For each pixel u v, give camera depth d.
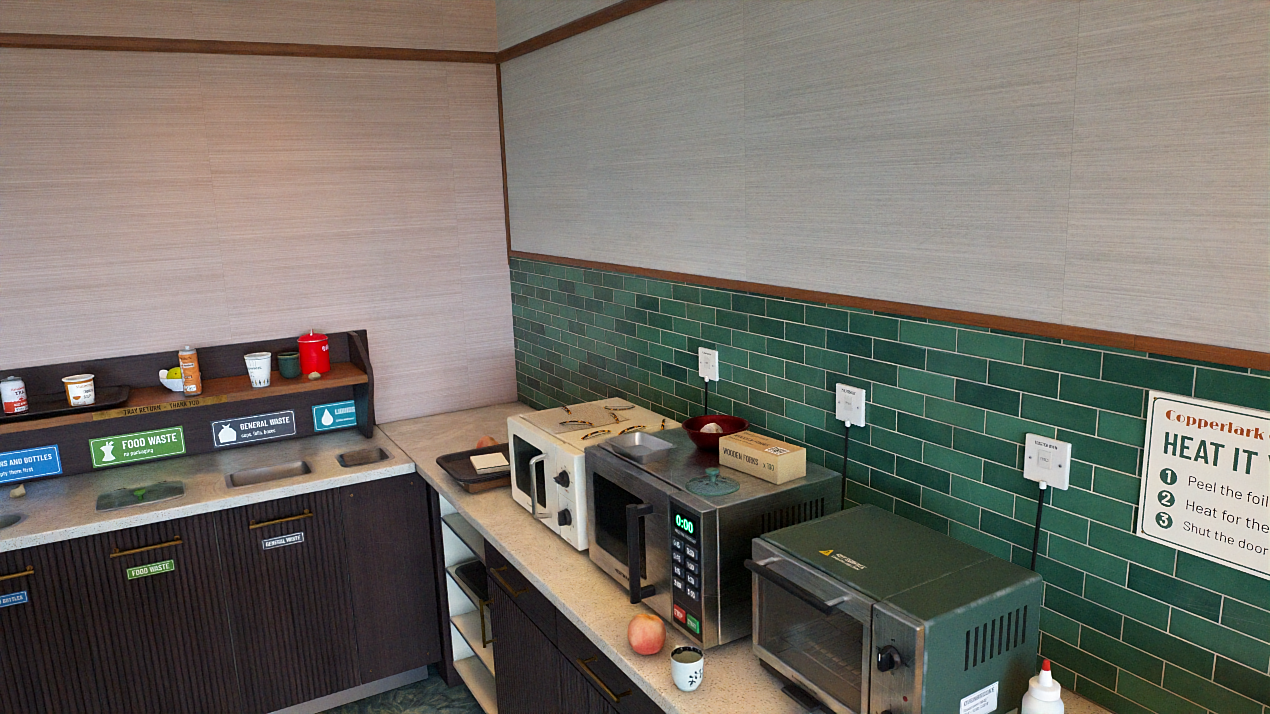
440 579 3.099
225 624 2.769
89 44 2.783
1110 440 1.415
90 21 2.792
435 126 3.431
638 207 2.686
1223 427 1.251
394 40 3.298
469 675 3.059
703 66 2.292
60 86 2.778
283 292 3.235
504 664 2.548
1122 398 1.388
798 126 1.997
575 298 3.148
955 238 1.650
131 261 2.962
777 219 2.107
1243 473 1.235
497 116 3.556
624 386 2.901
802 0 1.930
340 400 3.385
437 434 3.313
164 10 2.894
